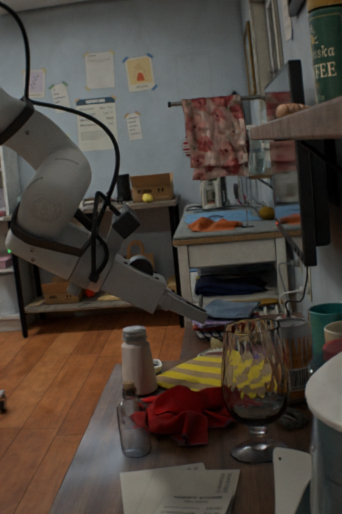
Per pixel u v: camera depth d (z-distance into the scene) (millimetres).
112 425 1002
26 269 5306
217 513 711
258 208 3699
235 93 5109
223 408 1001
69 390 3729
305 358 1001
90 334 4874
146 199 4715
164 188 4795
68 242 940
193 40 5085
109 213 5335
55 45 5145
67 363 4229
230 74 5113
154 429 939
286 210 1742
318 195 1479
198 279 3180
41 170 906
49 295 5032
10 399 3641
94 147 5257
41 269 5437
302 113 434
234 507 731
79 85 5187
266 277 3279
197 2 5035
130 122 5211
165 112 5186
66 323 5252
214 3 5029
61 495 790
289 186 1609
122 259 985
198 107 2781
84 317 5398
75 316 5457
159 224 5327
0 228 5361
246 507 728
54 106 940
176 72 5132
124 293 958
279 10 2439
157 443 925
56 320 5375
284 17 2298
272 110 1871
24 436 3120
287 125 534
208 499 746
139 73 5147
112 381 1201
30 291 5364
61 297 5029
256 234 2840
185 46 5096
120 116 5210
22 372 4109
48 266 951
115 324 5097
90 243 941
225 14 5039
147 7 5061
